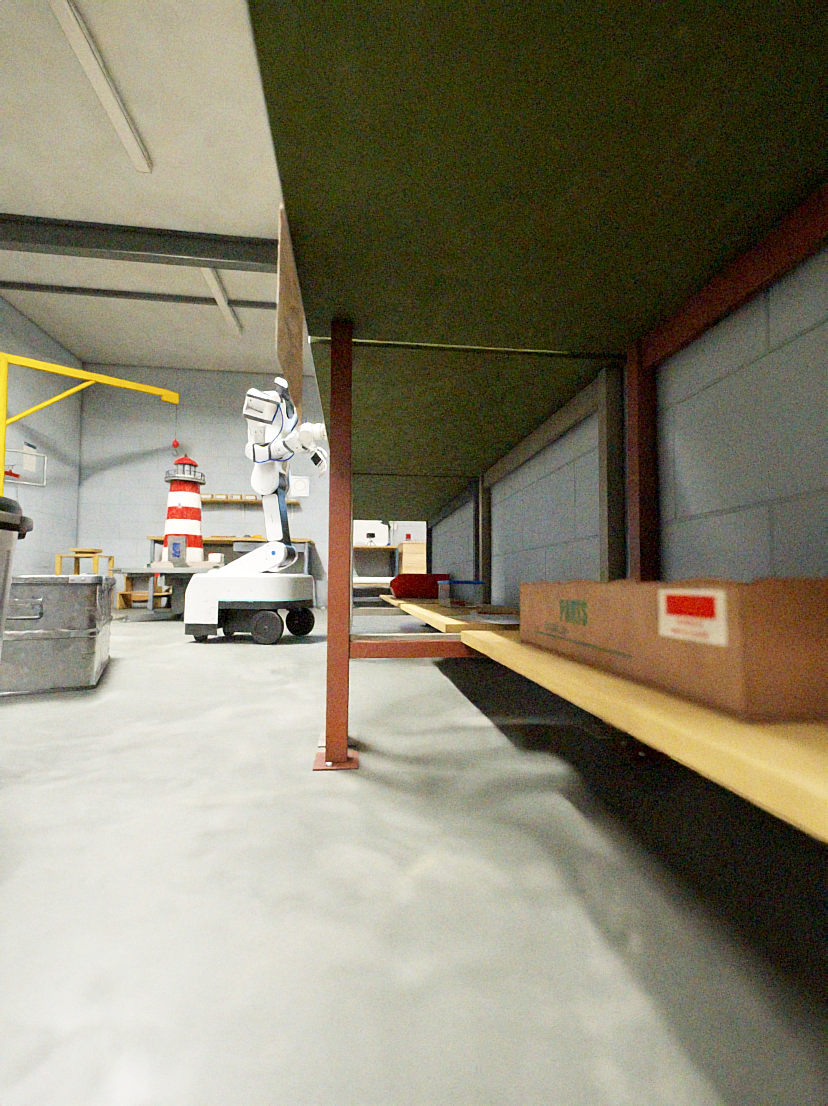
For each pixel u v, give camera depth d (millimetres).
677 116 563
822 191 661
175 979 441
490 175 640
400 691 1592
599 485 1208
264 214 4108
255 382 7147
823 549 686
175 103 3193
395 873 597
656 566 1038
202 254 4376
